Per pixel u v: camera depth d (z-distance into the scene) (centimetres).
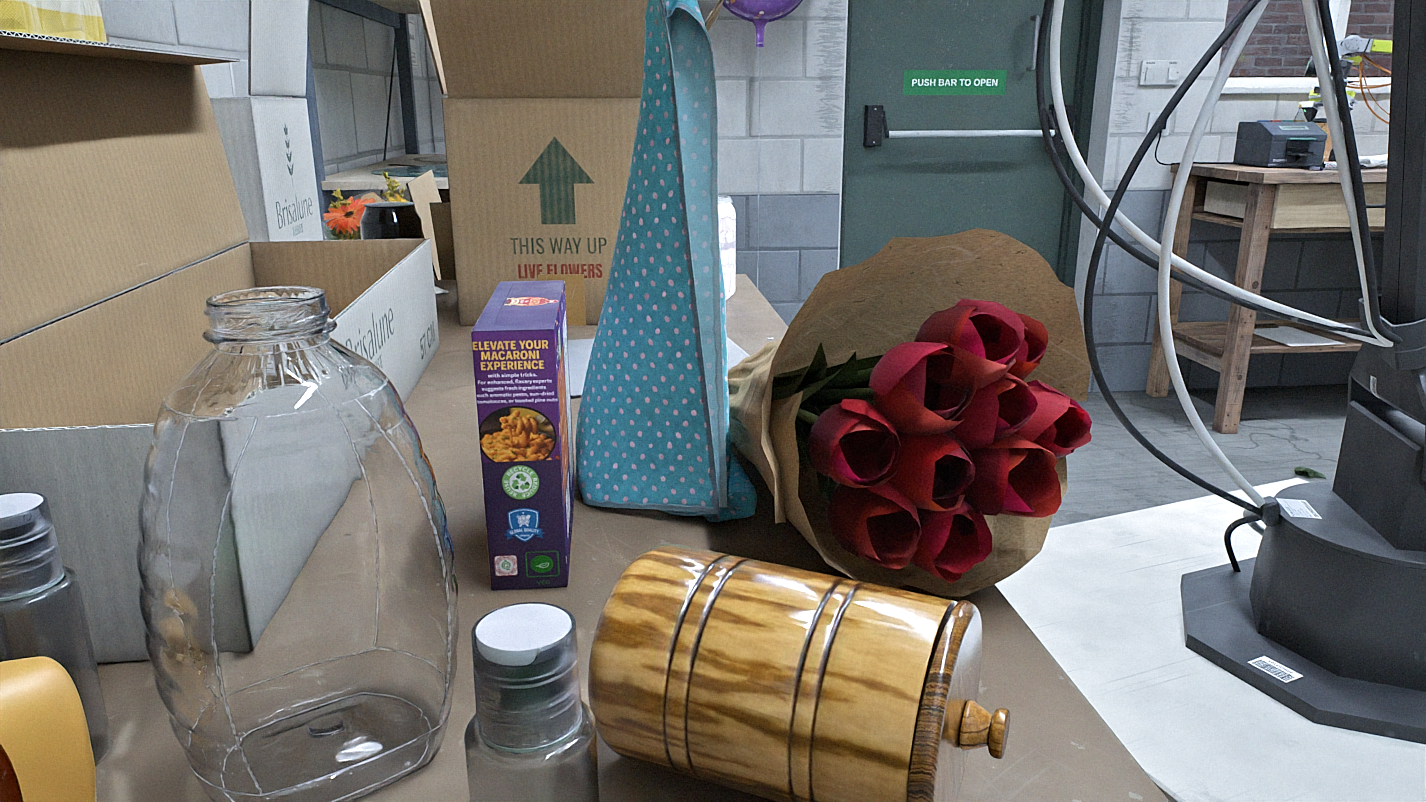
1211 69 369.2
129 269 68.3
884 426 44.9
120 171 69.3
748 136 359.2
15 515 32.7
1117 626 62.7
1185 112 372.9
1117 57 364.3
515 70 97.2
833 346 62.1
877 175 387.8
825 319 53.8
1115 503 293.0
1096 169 382.0
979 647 33.7
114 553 41.1
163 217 74.8
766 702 30.5
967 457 43.9
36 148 59.6
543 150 101.0
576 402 79.3
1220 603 63.7
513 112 99.7
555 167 101.5
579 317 106.0
